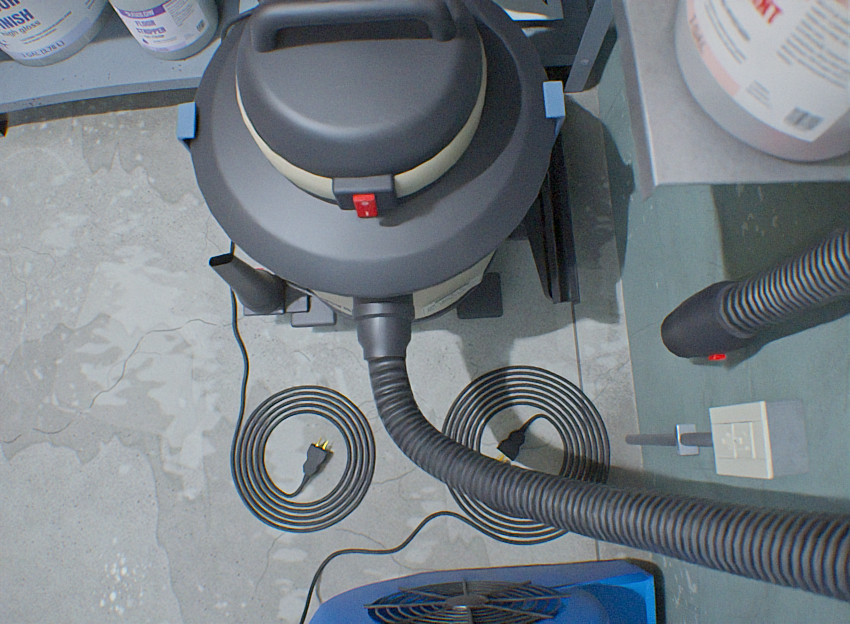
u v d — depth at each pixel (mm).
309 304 1019
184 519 1020
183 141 704
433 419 1049
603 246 1112
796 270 433
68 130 1190
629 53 405
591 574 873
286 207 662
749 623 637
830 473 500
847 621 460
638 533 446
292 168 596
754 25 296
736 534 357
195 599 990
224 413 1059
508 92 689
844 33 254
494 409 1051
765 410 547
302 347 1082
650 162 380
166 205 1148
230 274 843
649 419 984
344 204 607
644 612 853
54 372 1081
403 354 726
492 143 673
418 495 1022
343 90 556
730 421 610
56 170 1171
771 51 297
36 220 1148
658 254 910
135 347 1088
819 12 255
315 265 659
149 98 1200
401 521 1013
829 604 485
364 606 757
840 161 374
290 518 1011
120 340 1092
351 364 1073
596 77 1181
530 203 685
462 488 631
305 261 660
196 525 1018
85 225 1143
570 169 1147
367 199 585
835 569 275
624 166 1045
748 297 507
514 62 700
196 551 1008
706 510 397
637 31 397
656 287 925
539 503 551
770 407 549
